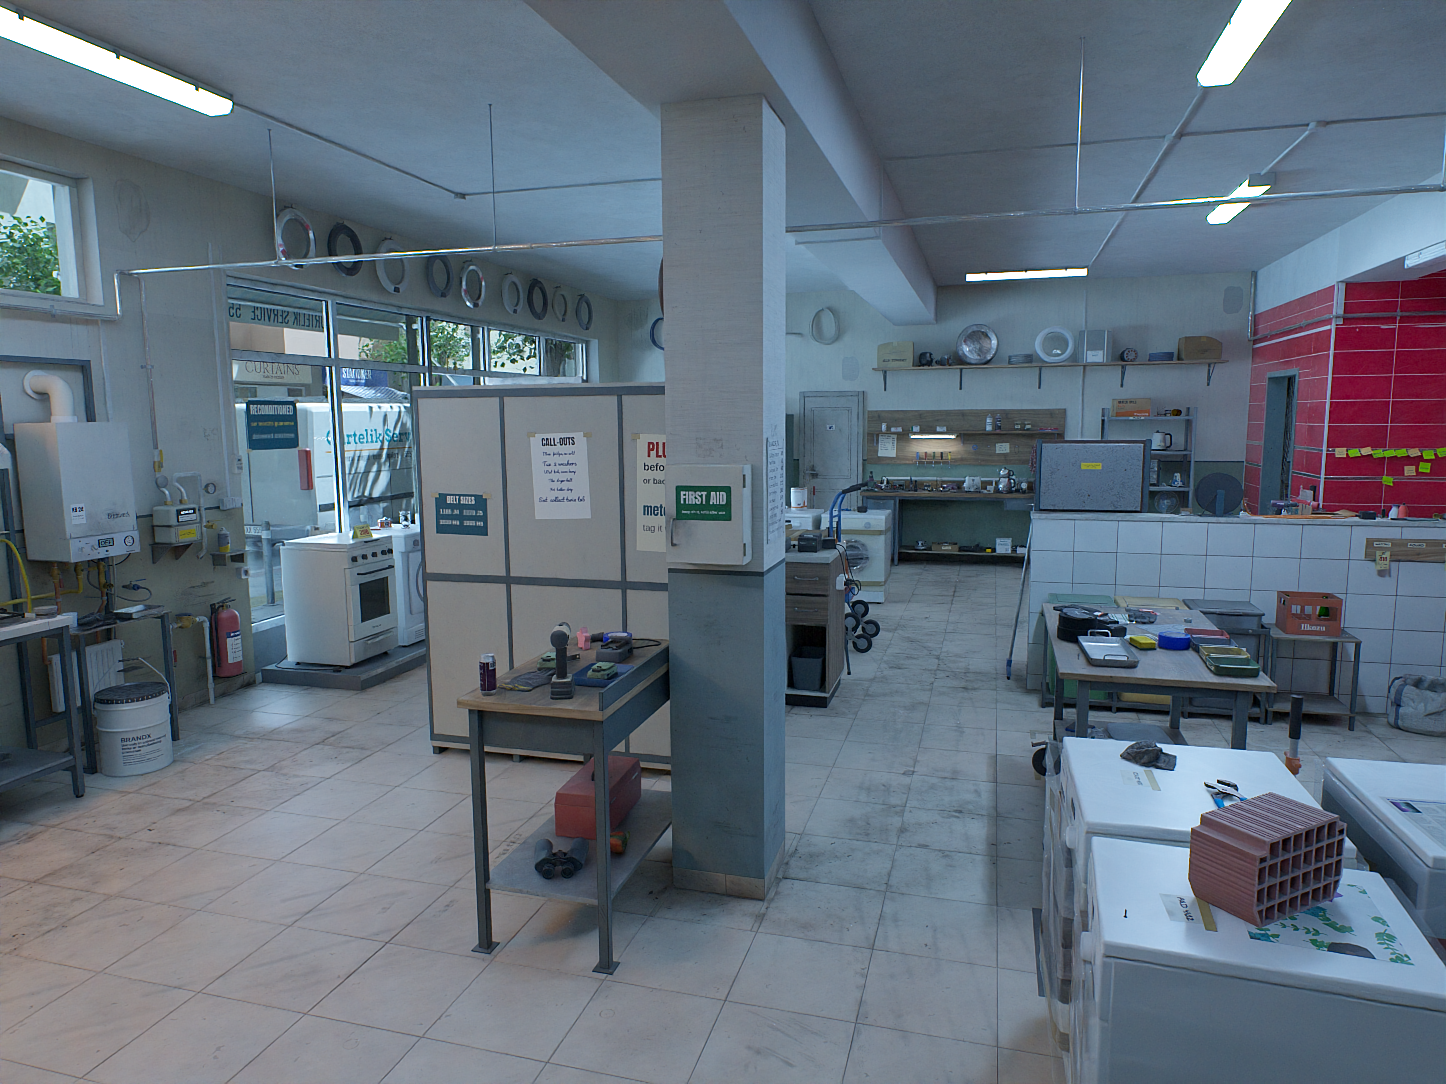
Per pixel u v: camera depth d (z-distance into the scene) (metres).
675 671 3.477
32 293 4.990
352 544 6.308
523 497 4.696
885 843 3.952
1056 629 4.060
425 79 4.233
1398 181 6.279
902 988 2.952
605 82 4.291
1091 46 3.919
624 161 5.621
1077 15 3.612
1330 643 5.612
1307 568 5.597
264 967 3.095
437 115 4.737
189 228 5.800
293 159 5.515
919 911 3.408
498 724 3.083
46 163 4.921
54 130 4.927
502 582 4.785
